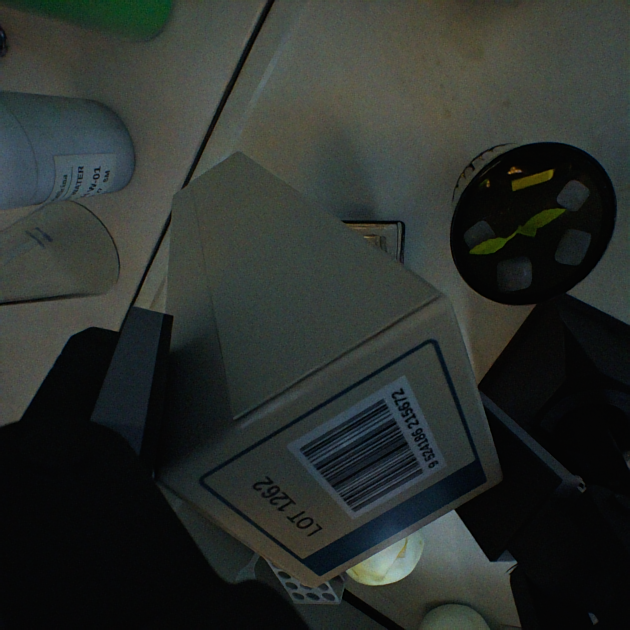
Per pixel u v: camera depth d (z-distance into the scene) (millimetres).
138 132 349
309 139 321
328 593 574
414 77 283
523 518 74
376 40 276
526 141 287
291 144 326
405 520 76
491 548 79
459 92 281
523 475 75
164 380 50
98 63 325
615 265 317
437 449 66
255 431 52
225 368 61
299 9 275
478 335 377
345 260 67
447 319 51
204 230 125
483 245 202
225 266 93
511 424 84
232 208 128
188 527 569
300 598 584
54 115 285
